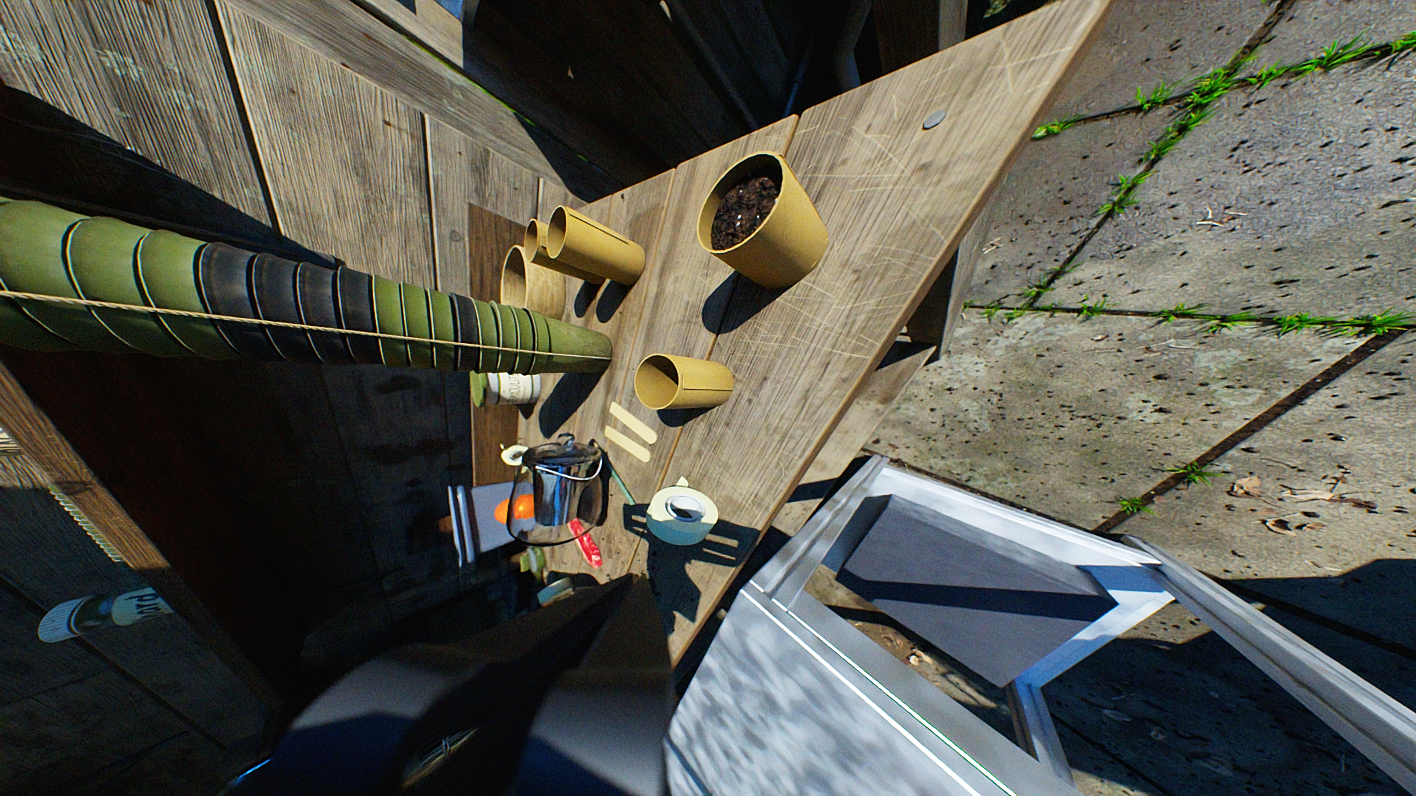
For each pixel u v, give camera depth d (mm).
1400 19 350
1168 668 501
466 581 861
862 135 129
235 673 425
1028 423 594
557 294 387
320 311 157
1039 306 572
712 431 213
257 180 319
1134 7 473
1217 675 469
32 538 346
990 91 101
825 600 946
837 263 141
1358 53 361
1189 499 474
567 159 549
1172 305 471
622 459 317
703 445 222
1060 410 563
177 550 329
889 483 658
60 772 479
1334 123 379
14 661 387
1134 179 483
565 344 266
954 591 516
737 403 194
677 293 228
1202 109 443
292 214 345
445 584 813
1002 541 514
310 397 437
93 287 115
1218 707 471
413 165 385
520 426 651
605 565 375
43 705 425
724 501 210
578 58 424
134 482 291
